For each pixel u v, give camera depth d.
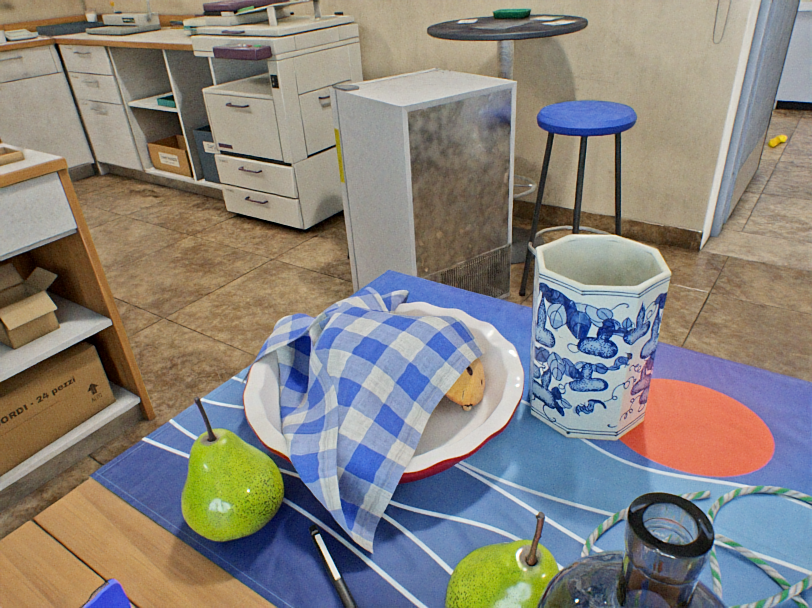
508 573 0.344
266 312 2.516
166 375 2.171
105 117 3.931
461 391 0.544
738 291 2.442
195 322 2.480
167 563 0.451
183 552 0.458
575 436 0.534
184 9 3.950
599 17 2.566
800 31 4.468
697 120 2.533
